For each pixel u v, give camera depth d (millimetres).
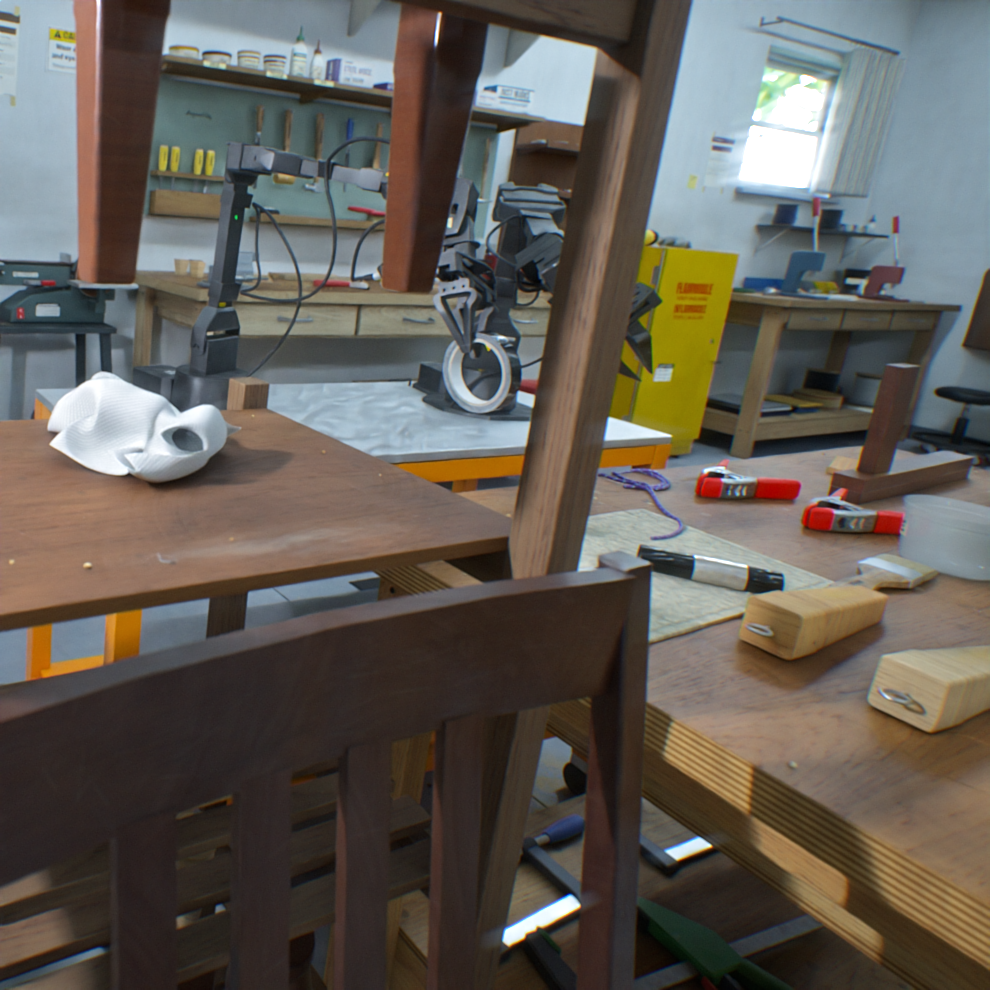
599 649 508
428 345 4051
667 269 3927
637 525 1046
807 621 723
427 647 449
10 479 646
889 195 5368
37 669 1587
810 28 4598
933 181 5163
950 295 5107
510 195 1369
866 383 5176
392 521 615
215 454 754
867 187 5149
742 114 4681
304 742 424
